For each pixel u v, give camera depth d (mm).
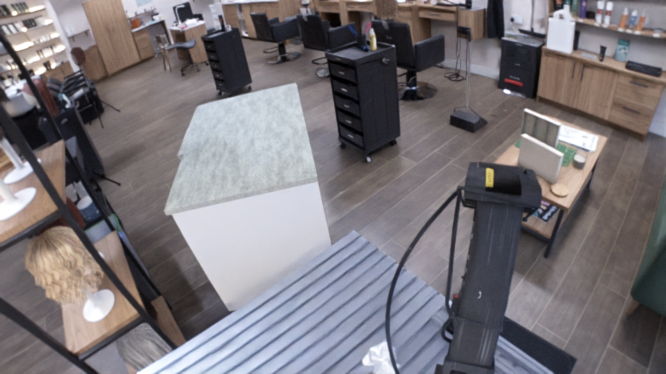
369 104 2516
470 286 358
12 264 2320
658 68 2287
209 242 1365
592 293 1543
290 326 742
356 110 2549
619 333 1331
